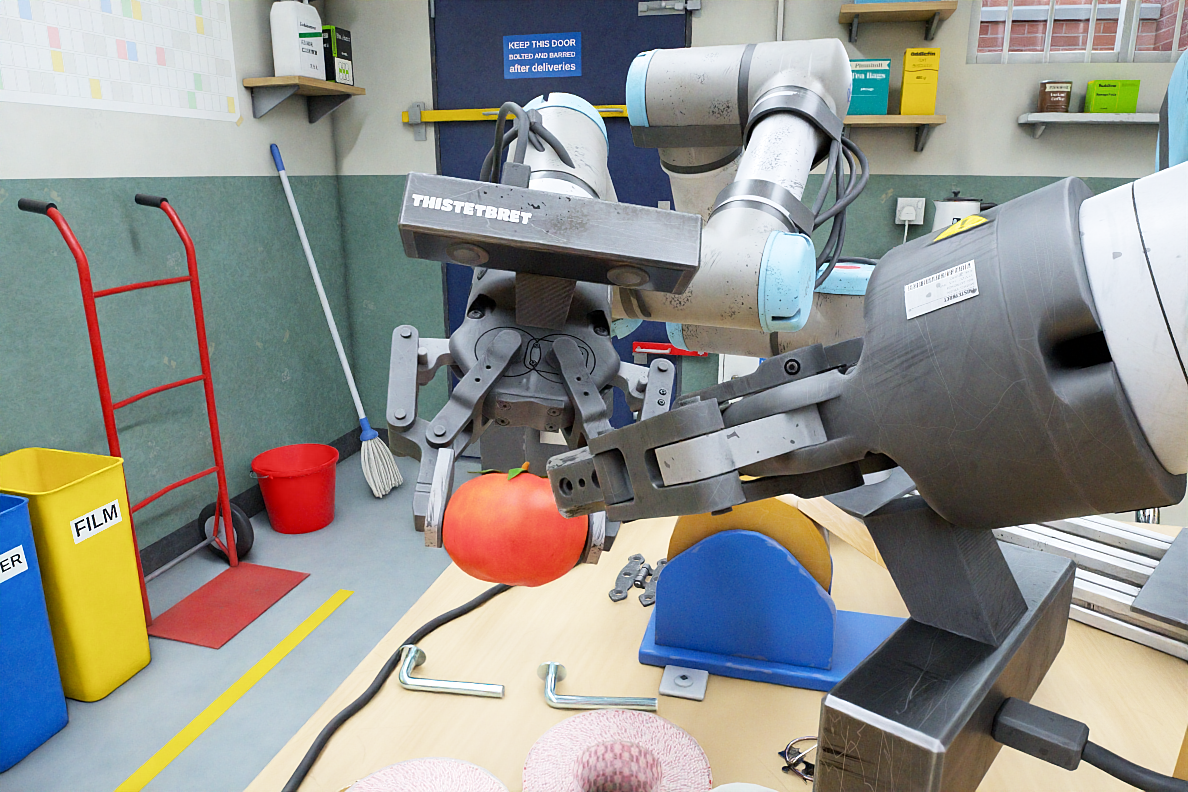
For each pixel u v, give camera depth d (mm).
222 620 2079
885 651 176
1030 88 2385
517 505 284
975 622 181
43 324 1901
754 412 188
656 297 489
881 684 162
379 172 3043
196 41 2313
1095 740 448
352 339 3285
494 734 460
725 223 483
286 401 2886
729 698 492
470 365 354
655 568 652
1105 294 141
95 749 1600
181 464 2392
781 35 2517
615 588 620
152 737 1641
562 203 311
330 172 3048
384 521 2707
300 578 2305
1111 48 4681
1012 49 4828
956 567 184
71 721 1683
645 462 186
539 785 367
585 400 343
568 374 351
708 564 502
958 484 163
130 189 2127
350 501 2873
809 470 179
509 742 453
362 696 483
